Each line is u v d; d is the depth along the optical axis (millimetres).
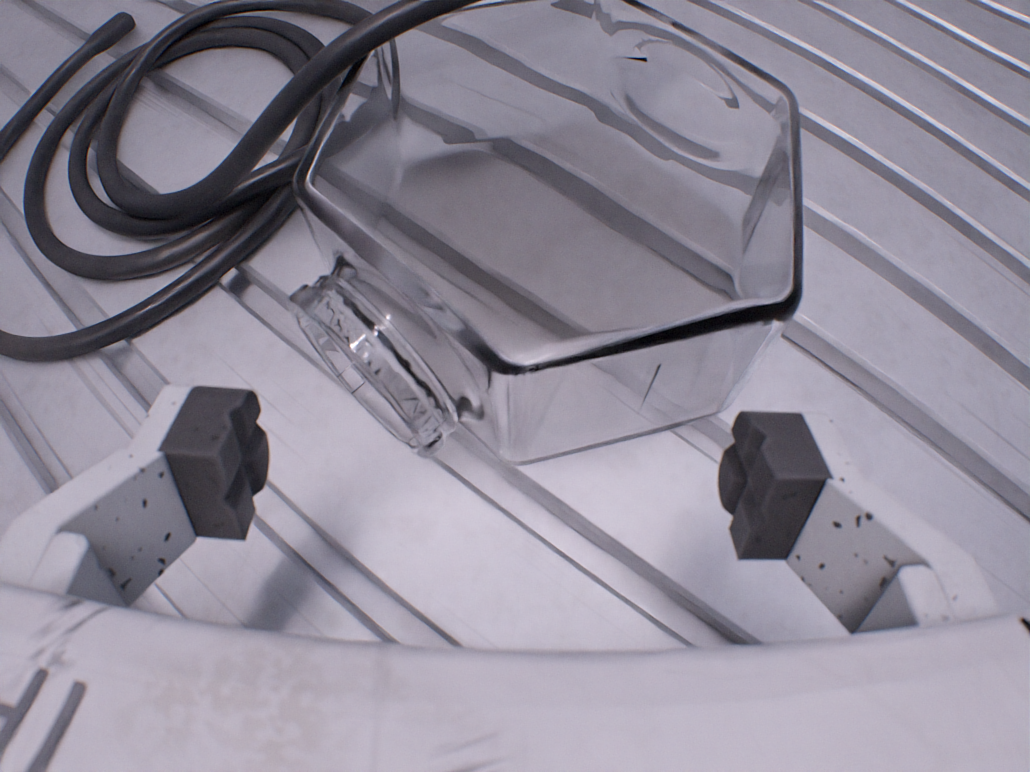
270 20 226
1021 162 203
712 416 165
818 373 168
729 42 224
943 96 216
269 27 225
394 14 134
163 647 50
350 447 163
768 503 88
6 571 61
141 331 179
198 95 222
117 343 191
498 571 151
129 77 214
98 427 167
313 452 163
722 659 54
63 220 199
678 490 157
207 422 87
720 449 173
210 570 151
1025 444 158
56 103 228
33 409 169
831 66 225
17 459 163
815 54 225
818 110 209
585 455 161
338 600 149
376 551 153
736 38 225
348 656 53
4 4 267
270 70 223
